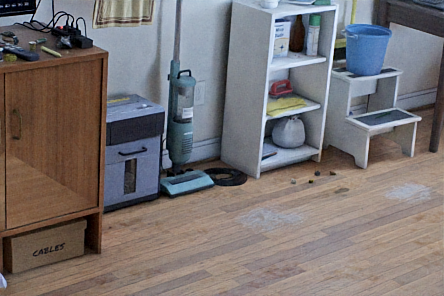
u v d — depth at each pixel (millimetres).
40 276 3549
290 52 4661
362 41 4736
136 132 4021
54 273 3577
